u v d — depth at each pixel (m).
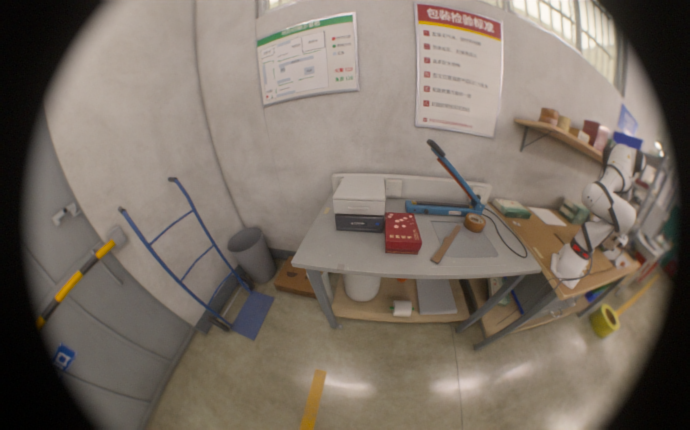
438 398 0.531
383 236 0.633
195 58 0.510
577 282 0.251
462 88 0.545
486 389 0.477
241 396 0.530
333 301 1.017
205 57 0.528
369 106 0.707
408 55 0.516
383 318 0.894
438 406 0.489
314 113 0.764
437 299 0.955
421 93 0.614
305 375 0.718
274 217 1.259
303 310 1.123
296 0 0.382
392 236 0.536
